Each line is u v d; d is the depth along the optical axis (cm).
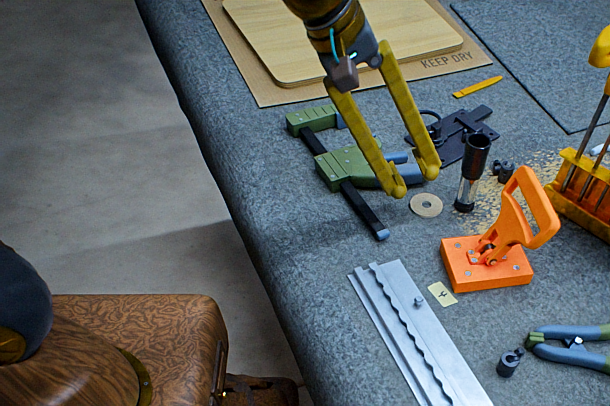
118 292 166.7
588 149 97.0
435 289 74.9
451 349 68.8
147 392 75.6
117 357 71.7
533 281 77.5
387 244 79.2
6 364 55.2
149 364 78.5
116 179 194.7
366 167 84.8
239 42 105.0
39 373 58.0
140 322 82.7
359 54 60.9
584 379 68.4
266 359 157.6
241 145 88.8
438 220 83.3
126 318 82.9
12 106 210.5
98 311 83.3
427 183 88.1
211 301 88.2
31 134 203.0
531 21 120.5
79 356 64.5
